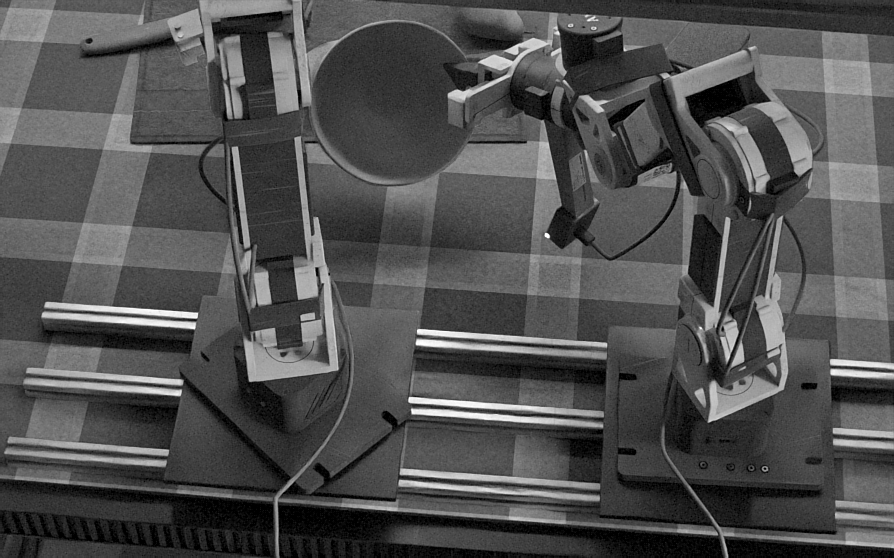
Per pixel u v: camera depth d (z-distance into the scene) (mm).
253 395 1658
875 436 1675
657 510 1621
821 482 1627
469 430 1702
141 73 1980
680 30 2023
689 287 1538
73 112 1950
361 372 1701
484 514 1650
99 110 1952
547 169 1899
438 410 1694
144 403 1717
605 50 1598
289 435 1660
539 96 1667
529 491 1641
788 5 1158
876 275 1814
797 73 1983
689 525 1643
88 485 1669
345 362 1649
